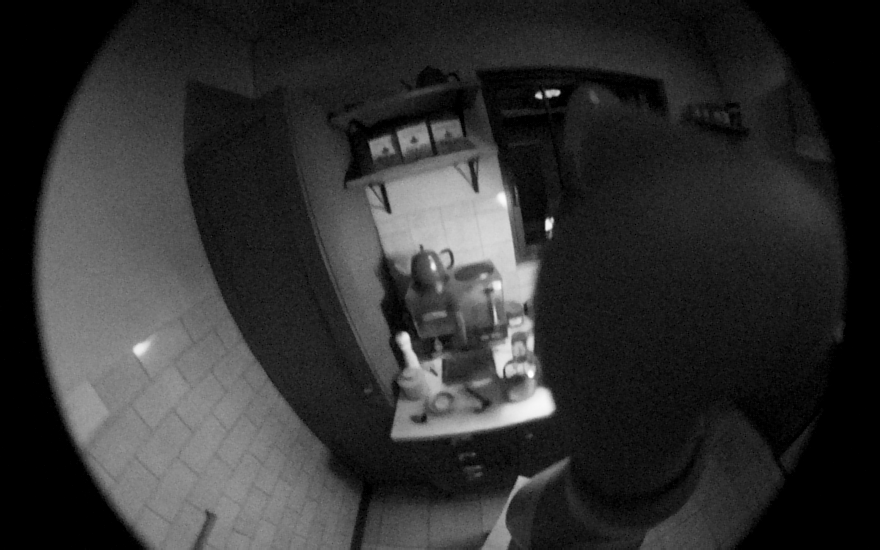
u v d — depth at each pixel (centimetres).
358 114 67.4
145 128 25.8
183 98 37.8
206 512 19.7
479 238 104.5
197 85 42.2
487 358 89.1
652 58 66.0
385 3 65.6
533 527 16.0
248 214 52.9
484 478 85.6
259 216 53.2
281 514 44.1
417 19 70.0
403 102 68.0
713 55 48.2
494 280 78.2
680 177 5.1
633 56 68.1
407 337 86.6
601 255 6.9
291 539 39.1
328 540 53.7
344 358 68.2
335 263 62.0
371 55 76.7
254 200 51.6
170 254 41.3
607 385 7.0
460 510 88.5
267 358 69.5
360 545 67.6
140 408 19.3
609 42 67.4
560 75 82.0
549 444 75.0
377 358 74.8
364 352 67.1
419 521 84.3
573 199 9.9
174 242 43.0
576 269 7.7
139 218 29.6
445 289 80.4
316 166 58.2
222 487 30.9
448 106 81.9
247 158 47.5
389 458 91.3
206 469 29.8
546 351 9.5
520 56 76.2
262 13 49.2
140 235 30.2
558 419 10.3
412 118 87.9
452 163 83.0
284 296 61.2
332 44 73.1
